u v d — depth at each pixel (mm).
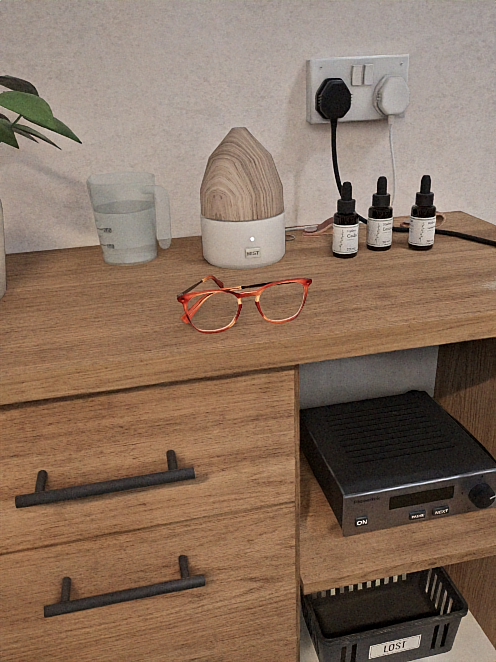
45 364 536
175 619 707
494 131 948
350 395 1088
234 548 682
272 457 641
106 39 782
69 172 838
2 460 573
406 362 1085
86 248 874
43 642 678
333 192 933
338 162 915
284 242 786
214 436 614
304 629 1073
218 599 709
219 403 599
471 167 965
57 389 534
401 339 590
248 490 652
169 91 823
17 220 850
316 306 635
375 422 931
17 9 748
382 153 924
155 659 728
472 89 913
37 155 821
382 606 1106
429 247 810
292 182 912
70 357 547
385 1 836
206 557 678
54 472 591
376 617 1085
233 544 679
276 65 839
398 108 844
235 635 740
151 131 840
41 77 784
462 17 867
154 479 568
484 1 864
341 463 840
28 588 642
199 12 792
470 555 782
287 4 811
